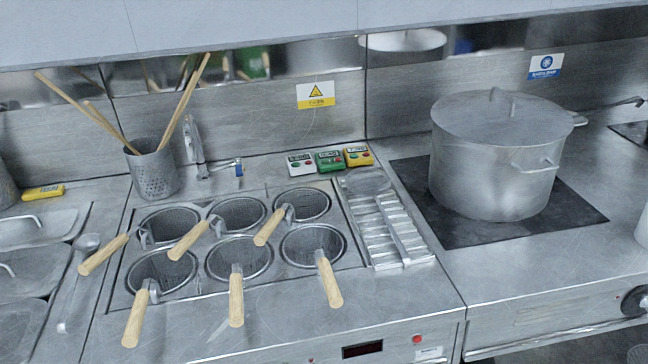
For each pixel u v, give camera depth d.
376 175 1.188
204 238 1.044
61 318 0.829
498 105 1.044
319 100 1.304
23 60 1.141
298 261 1.155
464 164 0.992
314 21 1.233
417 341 0.872
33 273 0.965
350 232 1.042
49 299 0.901
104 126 1.120
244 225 1.247
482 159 0.960
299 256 1.171
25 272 0.969
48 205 1.174
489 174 0.972
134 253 1.011
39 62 1.150
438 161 1.063
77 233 1.069
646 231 0.933
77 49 1.152
